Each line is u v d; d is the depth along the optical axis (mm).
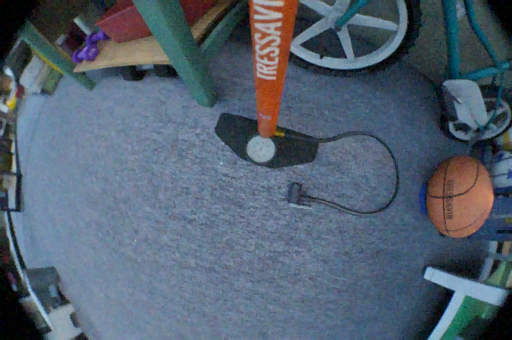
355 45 471
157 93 431
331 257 343
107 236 346
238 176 382
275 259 345
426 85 449
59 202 359
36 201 349
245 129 388
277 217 364
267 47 119
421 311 266
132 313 292
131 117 418
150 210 366
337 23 227
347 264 338
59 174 384
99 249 335
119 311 287
